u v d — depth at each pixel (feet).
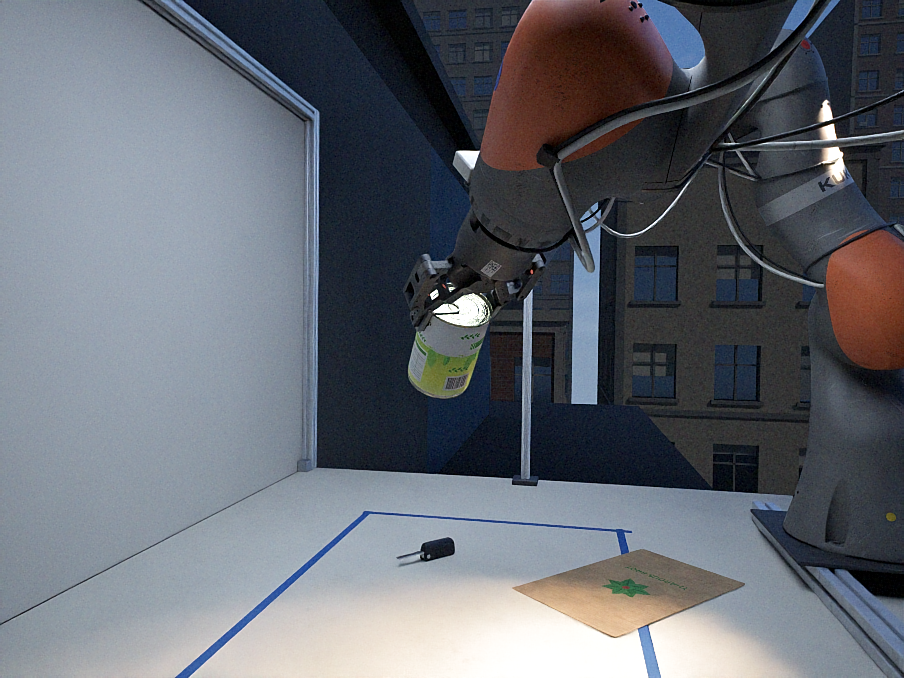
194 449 4.186
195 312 4.168
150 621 2.863
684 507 4.743
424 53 16.399
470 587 3.249
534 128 1.569
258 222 4.947
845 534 3.425
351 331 10.923
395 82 15.908
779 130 3.424
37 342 2.987
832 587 3.033
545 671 2.484
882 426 3.383
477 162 1.856
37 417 2.995
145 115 3.682
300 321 5.702
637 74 1.477
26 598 2.966
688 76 1.637
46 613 2.943
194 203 4.142
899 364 3.323
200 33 4.041
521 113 1.567
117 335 3.485
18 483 2.906
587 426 27.913
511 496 4.959
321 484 5.250
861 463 3.395
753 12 1.221
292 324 5.547
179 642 2.679
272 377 5.208
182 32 4.008
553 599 3.115
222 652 2.600
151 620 2.872
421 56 16.584
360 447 11.517
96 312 3.335
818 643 2.757
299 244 5.658
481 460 20.672
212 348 4.364
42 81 3.001
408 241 14.741
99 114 3.342
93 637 2.723
